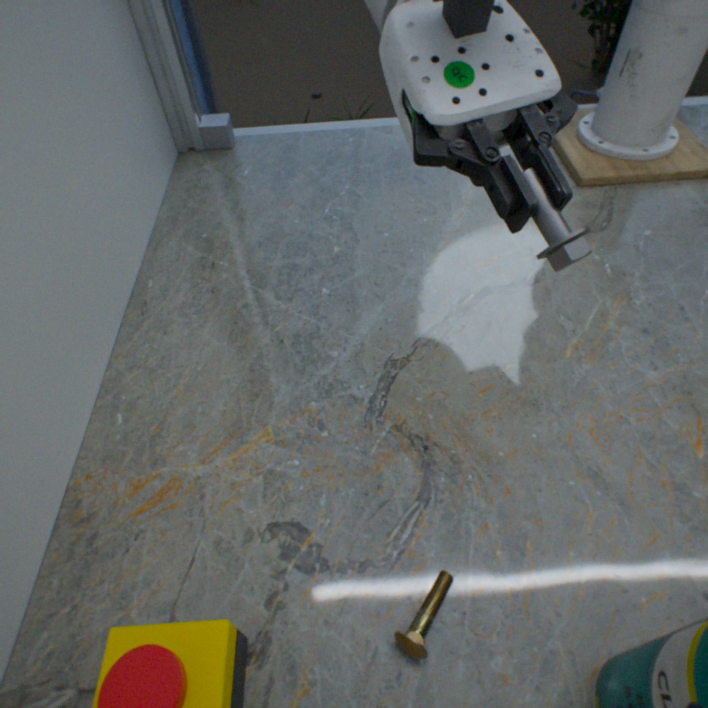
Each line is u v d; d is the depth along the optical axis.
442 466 0.388
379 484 0.381
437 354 0.460
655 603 0.321
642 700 0.231
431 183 0.642
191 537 0.361
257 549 0.354
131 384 0.453
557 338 0.467
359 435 0.409
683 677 0.201
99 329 0.458
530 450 0.394
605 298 0.497
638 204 0.595
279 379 0.450
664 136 0.635
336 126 0.757
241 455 0.402
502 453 0.393
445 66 0.315
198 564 0.349
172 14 0.612
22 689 0.305
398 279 0.528
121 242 0.516
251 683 0.302
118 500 0.382
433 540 0.352
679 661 0.206
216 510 0.373
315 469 0.391
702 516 0.355
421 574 0.338
